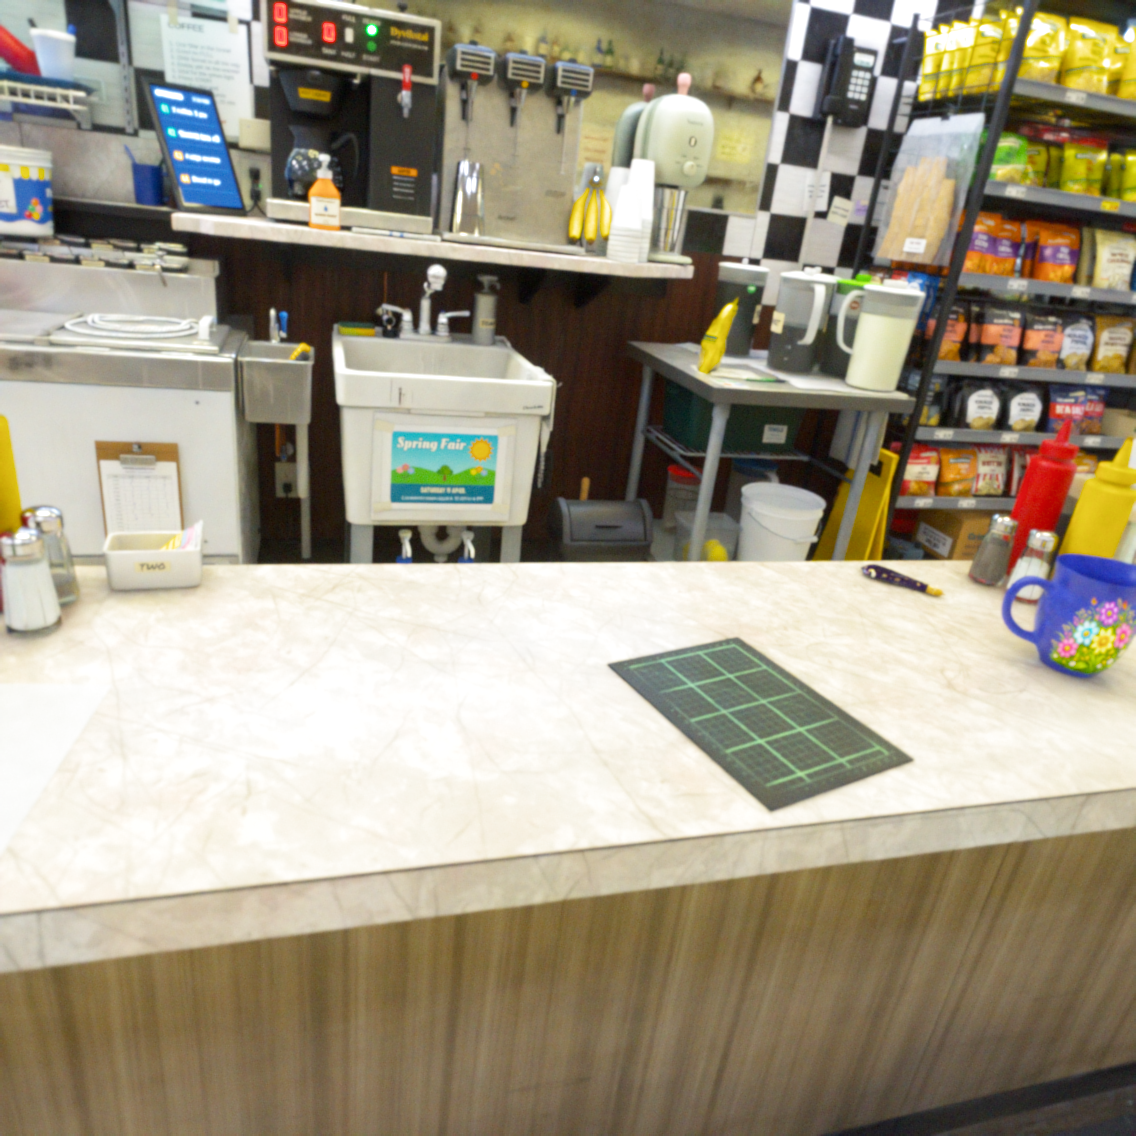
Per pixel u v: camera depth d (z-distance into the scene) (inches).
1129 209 93.24
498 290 100.32
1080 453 113.21
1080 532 42.38
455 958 31.07
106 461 70.98
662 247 95.89
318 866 21.68
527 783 25.75
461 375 94.77
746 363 95.76
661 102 90.55
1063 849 38.77
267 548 105.73
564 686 31.23
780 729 29.99
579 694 30.84
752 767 27.66
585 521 88.09
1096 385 109.27
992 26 91.01
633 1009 35.12
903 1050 42.28
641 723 29.53
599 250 95.55
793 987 37.53
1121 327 105.74
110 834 21.88
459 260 97.06
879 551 101.29
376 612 34.97
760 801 26.11
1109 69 91.10
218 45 83.17
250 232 78.48
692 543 90.05
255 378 72.68
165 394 70.68
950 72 95.65
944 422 105.58
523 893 23.50
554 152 89.39
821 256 109.52
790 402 83.58
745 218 104.73
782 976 36.97
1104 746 31.65
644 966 34.16
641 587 40.44
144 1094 29.69
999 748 30.68
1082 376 101.07
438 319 93.55
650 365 96.07
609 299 104.39
